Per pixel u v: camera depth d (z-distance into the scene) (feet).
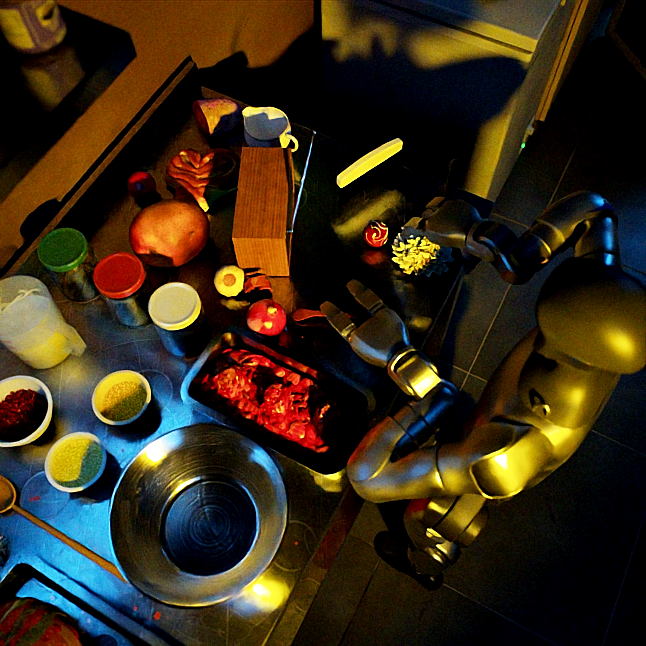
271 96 6.293
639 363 2.414
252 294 4.074
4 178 2.172
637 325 2.360
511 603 5.970
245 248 3.913
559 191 7.994
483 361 7.021
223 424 3.586
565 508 6.336
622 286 2.401
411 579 6.071
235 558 3.423
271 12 5.636
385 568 6.116
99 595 3.357
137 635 3.152
